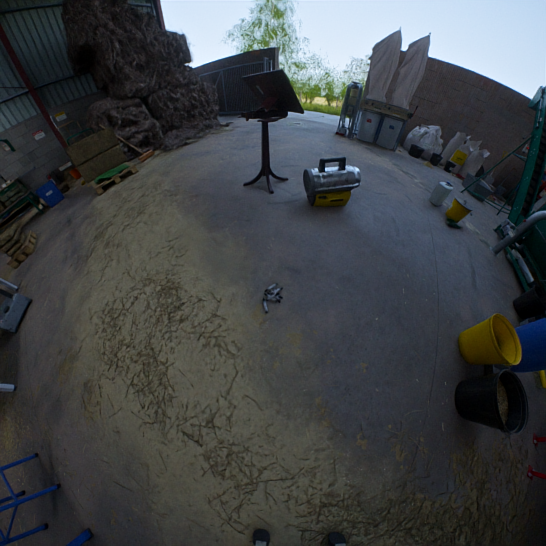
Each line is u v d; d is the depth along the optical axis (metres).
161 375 0.603
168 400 0.537
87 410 0.412
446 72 1.766
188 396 0.561
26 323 0.587
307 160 2.132
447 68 1.691
